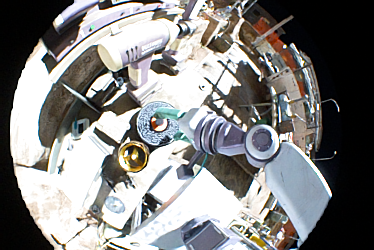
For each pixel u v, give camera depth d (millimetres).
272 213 2055
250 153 86
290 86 1025
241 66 2091
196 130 145
